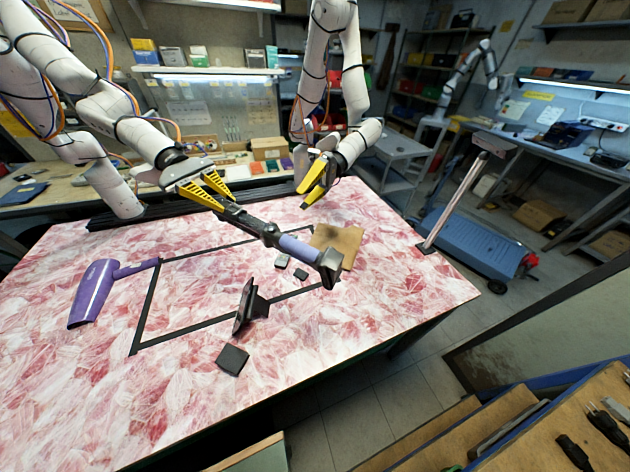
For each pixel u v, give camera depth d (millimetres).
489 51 2000
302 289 646
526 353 807
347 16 494
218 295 618
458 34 2854
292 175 1374
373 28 2873
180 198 1853
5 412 408
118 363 478
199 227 843
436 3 3065
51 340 508
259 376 471
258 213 930
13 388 436
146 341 515
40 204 1007
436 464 622
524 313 784
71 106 1200
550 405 493
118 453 374
